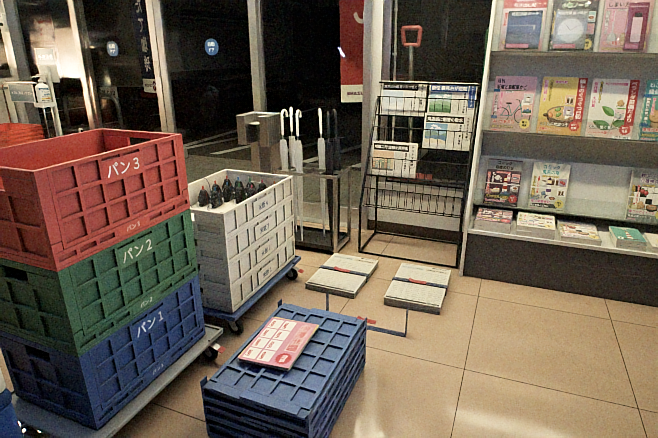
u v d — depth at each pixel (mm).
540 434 1449
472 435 1450
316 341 1579
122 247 1322
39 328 1266
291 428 1285
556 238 2259
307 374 1417
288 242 2332
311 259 2688
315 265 2613
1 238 1192
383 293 2310
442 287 2271
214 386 1369
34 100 3722
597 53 2156
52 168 1082
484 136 2605
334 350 1544
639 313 2112
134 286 1397
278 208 2179
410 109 2682
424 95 2638
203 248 1853
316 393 1338
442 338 1946
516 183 2476
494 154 2617
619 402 1575
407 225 3011
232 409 1355
